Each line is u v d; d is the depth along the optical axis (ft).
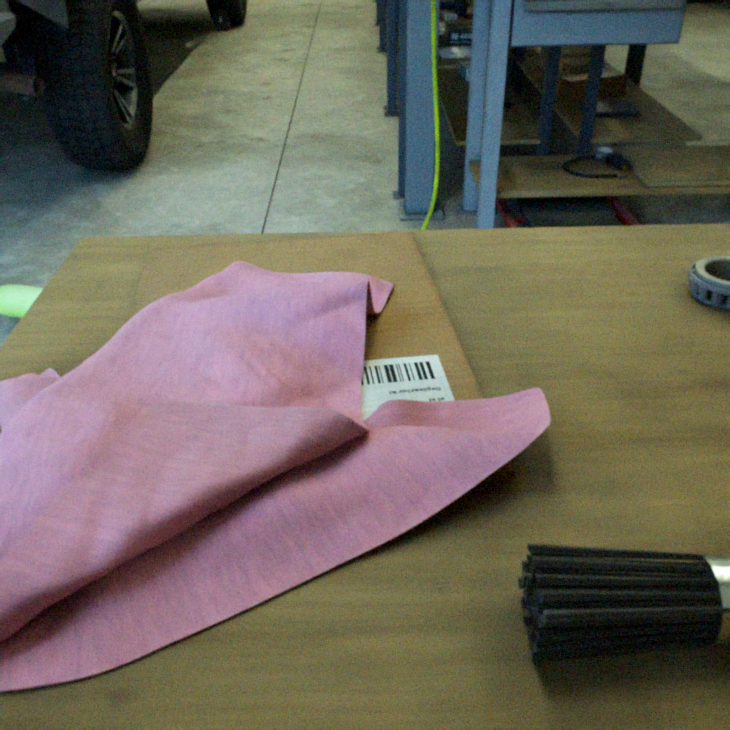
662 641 0.754
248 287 1.373
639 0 6.870
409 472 0.922
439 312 1.314
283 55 17.361
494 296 1.386
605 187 8.195
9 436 0.943
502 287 1.414
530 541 0.886
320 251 1.530
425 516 0.891
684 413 1.084
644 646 0.751
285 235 1.632
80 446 0.907
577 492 0.953
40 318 1.349
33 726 0.706
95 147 9.879
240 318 1.190
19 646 0.774
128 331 1.177
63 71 9.175
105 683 0.742
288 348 1.148
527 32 7.117
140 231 9.085
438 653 0.763
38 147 11.923
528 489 0.959
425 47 8.203
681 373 1.168
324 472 0.934
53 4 8.267
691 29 19.054
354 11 22.360
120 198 10.008
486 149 7.724
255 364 1.089
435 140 8.031
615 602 0.732
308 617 0.802
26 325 1.329
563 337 1.262
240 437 0.930
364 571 0.853
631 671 0.742
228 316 1.194
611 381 1.154
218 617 0.799
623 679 0.735
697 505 0.930
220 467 0.880
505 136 9.583
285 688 0.733
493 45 7.161
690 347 1.229
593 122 9.338
